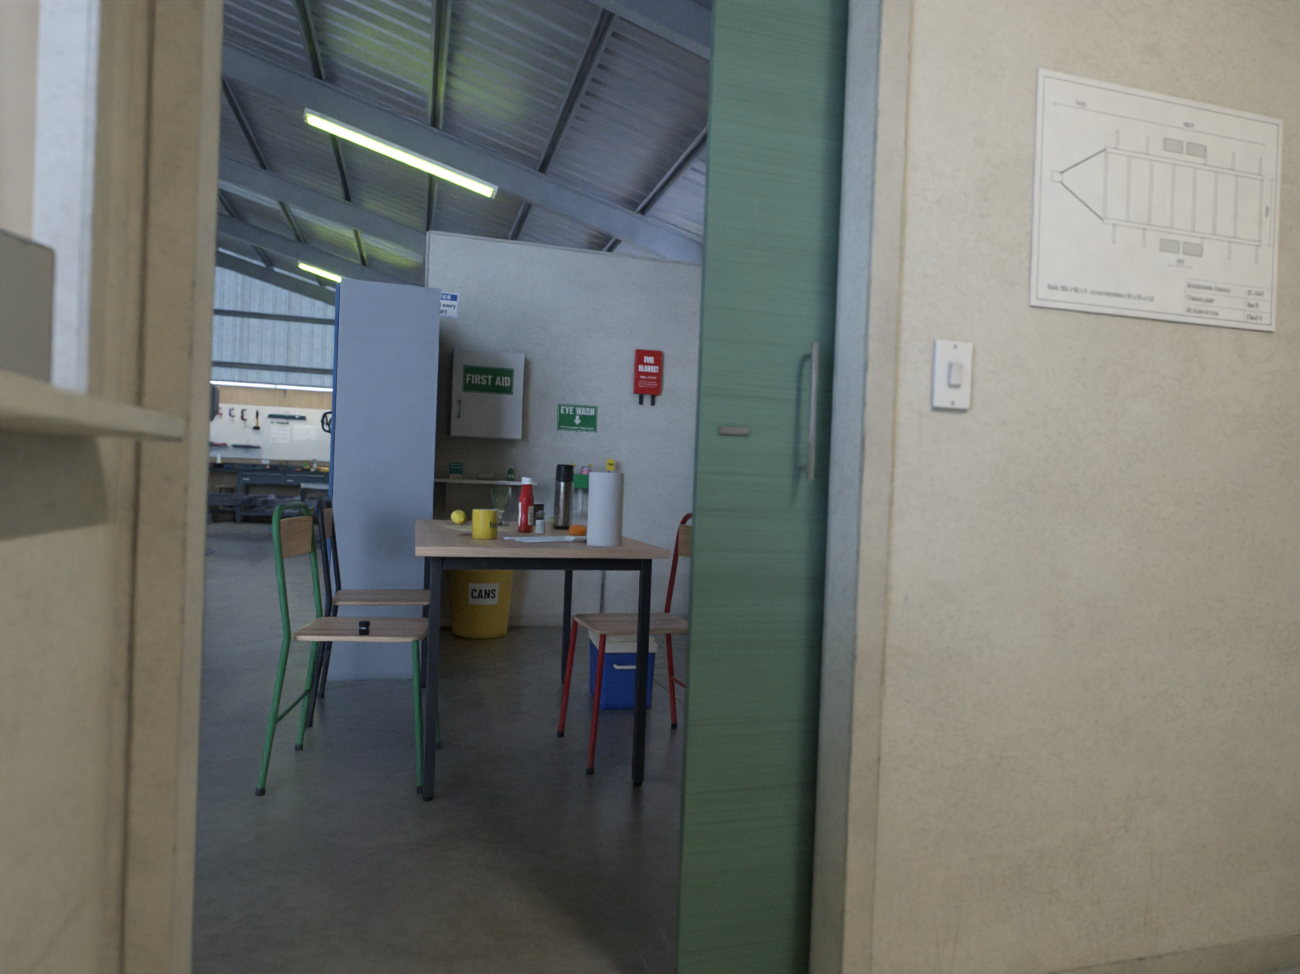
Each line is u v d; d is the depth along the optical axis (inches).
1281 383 63.81
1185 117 60.21
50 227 35.04
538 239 342.13
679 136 223.25
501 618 186.30
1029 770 57.64
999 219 55.96
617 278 205.49
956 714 55.79
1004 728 56.95
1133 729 60.27
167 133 41.04
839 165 57.52
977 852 56.52
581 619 111.32
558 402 201.84
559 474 127.91
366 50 227.62
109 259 38.70
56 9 34.93
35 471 31.94
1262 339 63.14
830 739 55.64
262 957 61.15
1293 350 64.11
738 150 55.30
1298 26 63.55
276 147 325.83
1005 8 55.74
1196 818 62.22
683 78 195.10
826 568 57.01
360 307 142.32
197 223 41.81
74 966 37.58
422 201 339.71
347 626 99.74
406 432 144.96
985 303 55.77
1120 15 58.57
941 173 54.56
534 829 85.31
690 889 55.42
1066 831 58.69
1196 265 60.81
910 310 54.09
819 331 57.34
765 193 55.94
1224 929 63.28
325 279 553.90
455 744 111.26
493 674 151.50
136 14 40.91
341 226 411.82
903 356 54.01
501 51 208.68
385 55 226.58
